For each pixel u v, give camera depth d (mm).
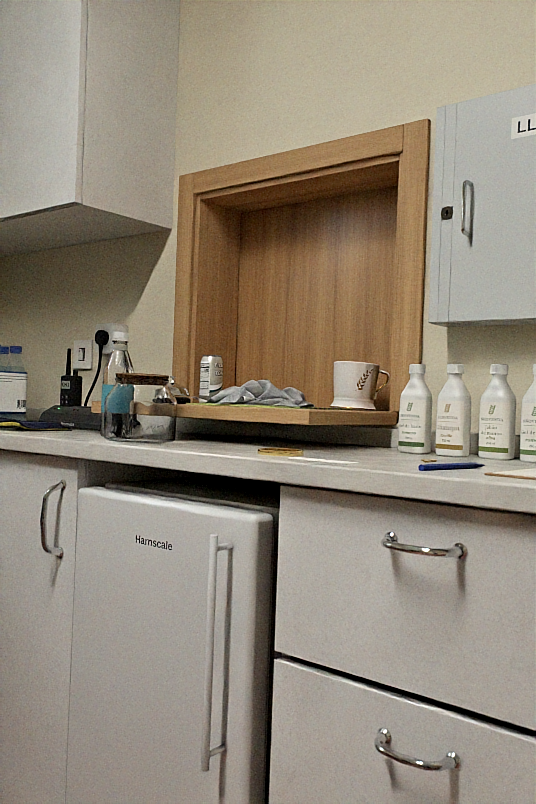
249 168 1783
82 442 1372
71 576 1423
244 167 1793
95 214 1838
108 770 1304
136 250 2052
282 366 1925
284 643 1102
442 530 949
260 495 1324
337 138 1644
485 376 1419
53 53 1797
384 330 1739
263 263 1973
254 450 1290
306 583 1080
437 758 947
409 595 976
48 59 1809
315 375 1859
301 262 1895
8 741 1538
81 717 1355
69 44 1758
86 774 1341
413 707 969
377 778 1000
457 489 911
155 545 1244
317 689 1063
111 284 2116
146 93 1885
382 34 1579
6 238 2165
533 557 877
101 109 1781
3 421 1671
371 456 1246
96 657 1333
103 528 1330
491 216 1339
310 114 1692
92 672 1339
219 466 1157
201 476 1615
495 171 1337
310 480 1049
